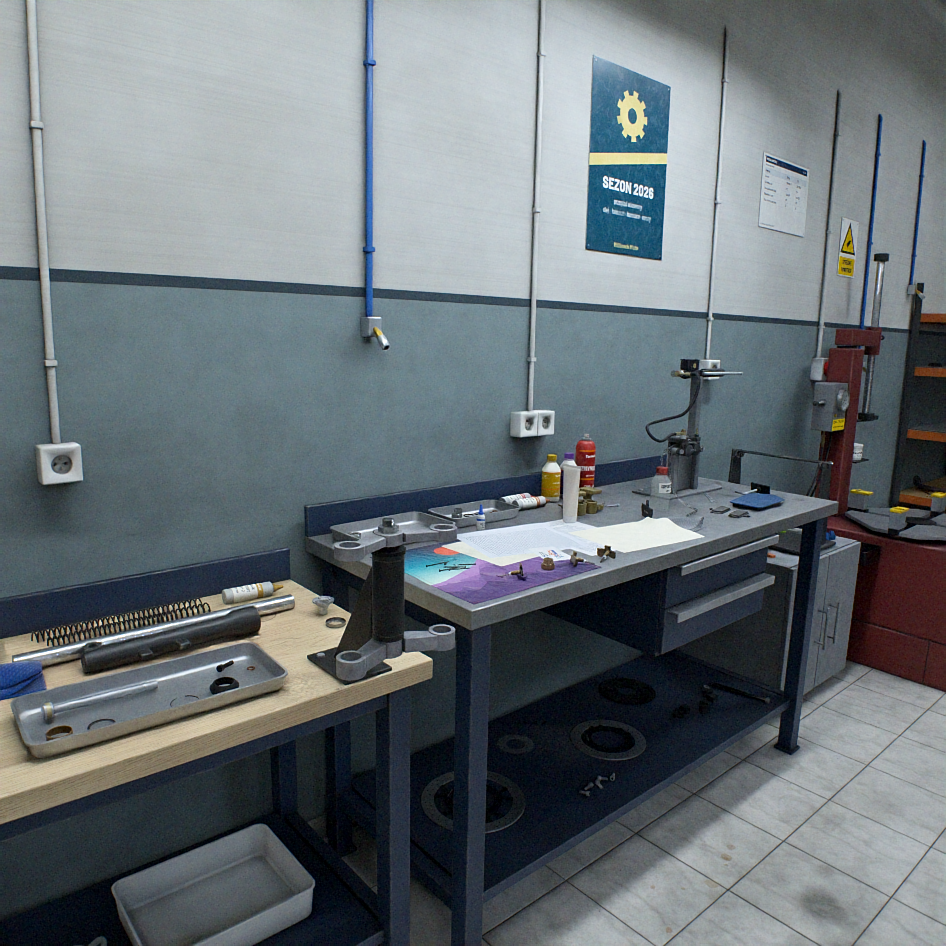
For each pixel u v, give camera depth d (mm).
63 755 1034
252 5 1585
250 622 1461
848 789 2313
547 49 2158
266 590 1688
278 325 1743
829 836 2085
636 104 2445
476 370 2166
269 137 1658
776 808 2217
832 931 1733
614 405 2608
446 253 2032
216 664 1337
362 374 1915
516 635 2454
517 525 2005
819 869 1949
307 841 1749
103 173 1448
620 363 2595
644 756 2143
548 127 2207
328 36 1711
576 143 2294
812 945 1691
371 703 1359
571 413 2466
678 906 1818
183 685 1256
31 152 1361
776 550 2818
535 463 2389
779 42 2970
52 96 1368
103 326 1493
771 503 2270
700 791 2303
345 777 1952
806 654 2479
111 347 1510
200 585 1676
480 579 1545
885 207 3873
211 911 1514
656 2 2442
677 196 2669
